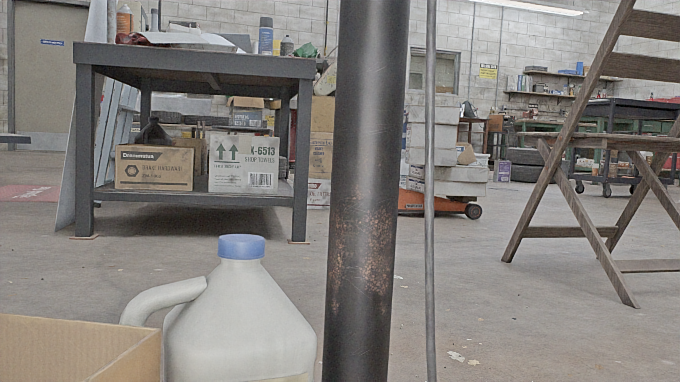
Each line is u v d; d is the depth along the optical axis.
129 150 2.140
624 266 1.598
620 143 2.000
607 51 1.574
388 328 0.642
